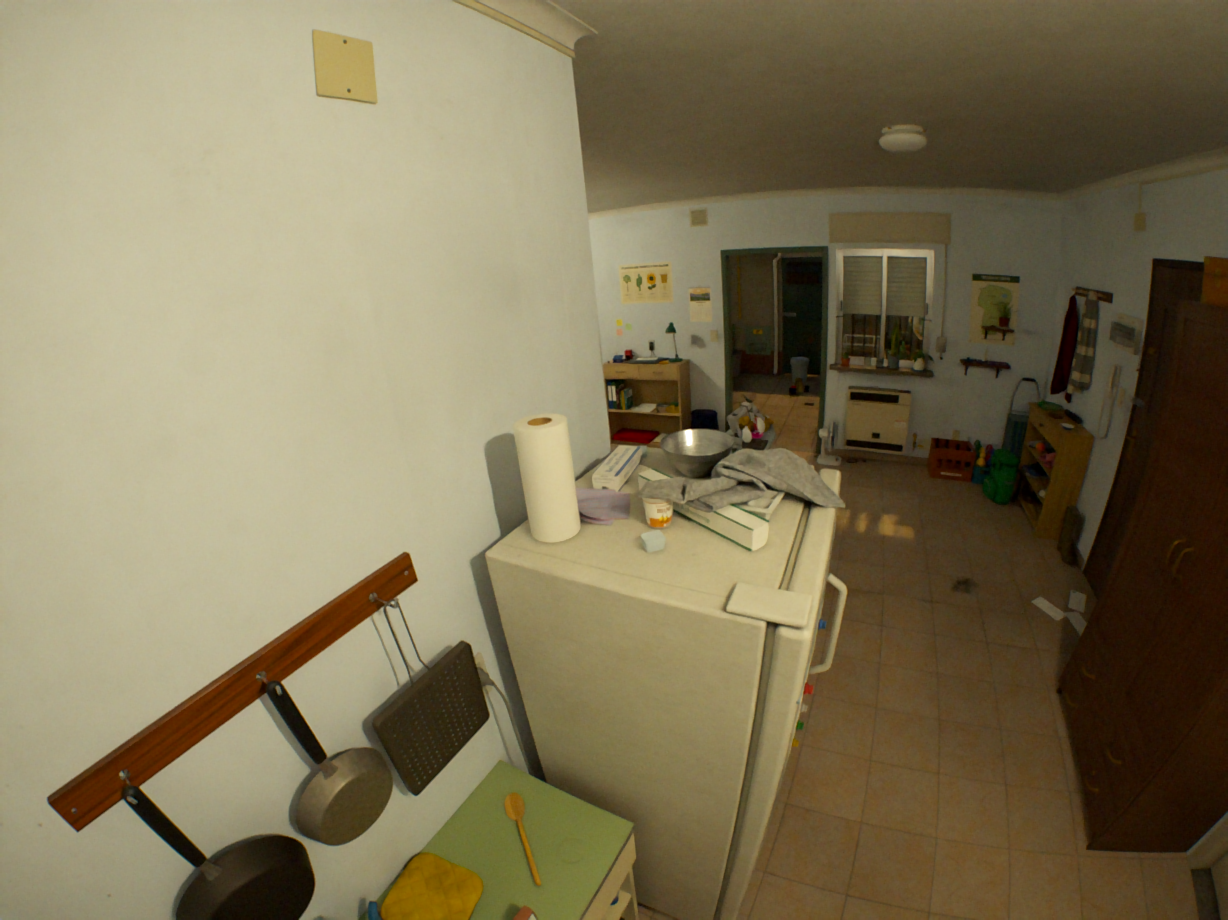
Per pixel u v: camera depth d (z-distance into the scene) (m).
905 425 4.062
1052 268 3.006
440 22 0.675
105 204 0.344
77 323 0.346
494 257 0.910
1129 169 1.586
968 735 1.663
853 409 4.269
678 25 0.987
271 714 0.584
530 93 0.919
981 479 3.693
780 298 7.542
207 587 0.507
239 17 0.399
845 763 1.713
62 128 0.275
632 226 4.830
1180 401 1.037
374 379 0.713
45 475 0.332
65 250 0.318
